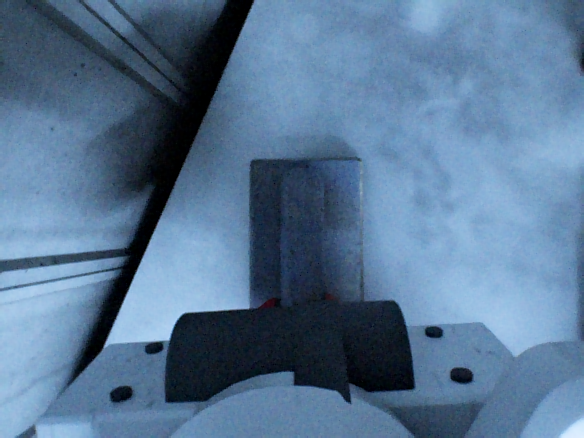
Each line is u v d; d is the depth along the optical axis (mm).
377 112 281
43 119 191
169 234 288
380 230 279
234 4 326
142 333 288
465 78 278
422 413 121
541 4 275
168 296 287
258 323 137
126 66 225
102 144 240
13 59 163
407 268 277
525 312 271
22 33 162
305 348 122
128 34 214
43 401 299
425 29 280
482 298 273
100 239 282
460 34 279
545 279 271
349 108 282
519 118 275
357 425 96
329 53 284
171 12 251
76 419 124
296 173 238
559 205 272
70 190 230
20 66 168
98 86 216
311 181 237
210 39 312
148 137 286
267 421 94
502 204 274
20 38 163
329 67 284
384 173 280
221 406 104
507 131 275
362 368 127
